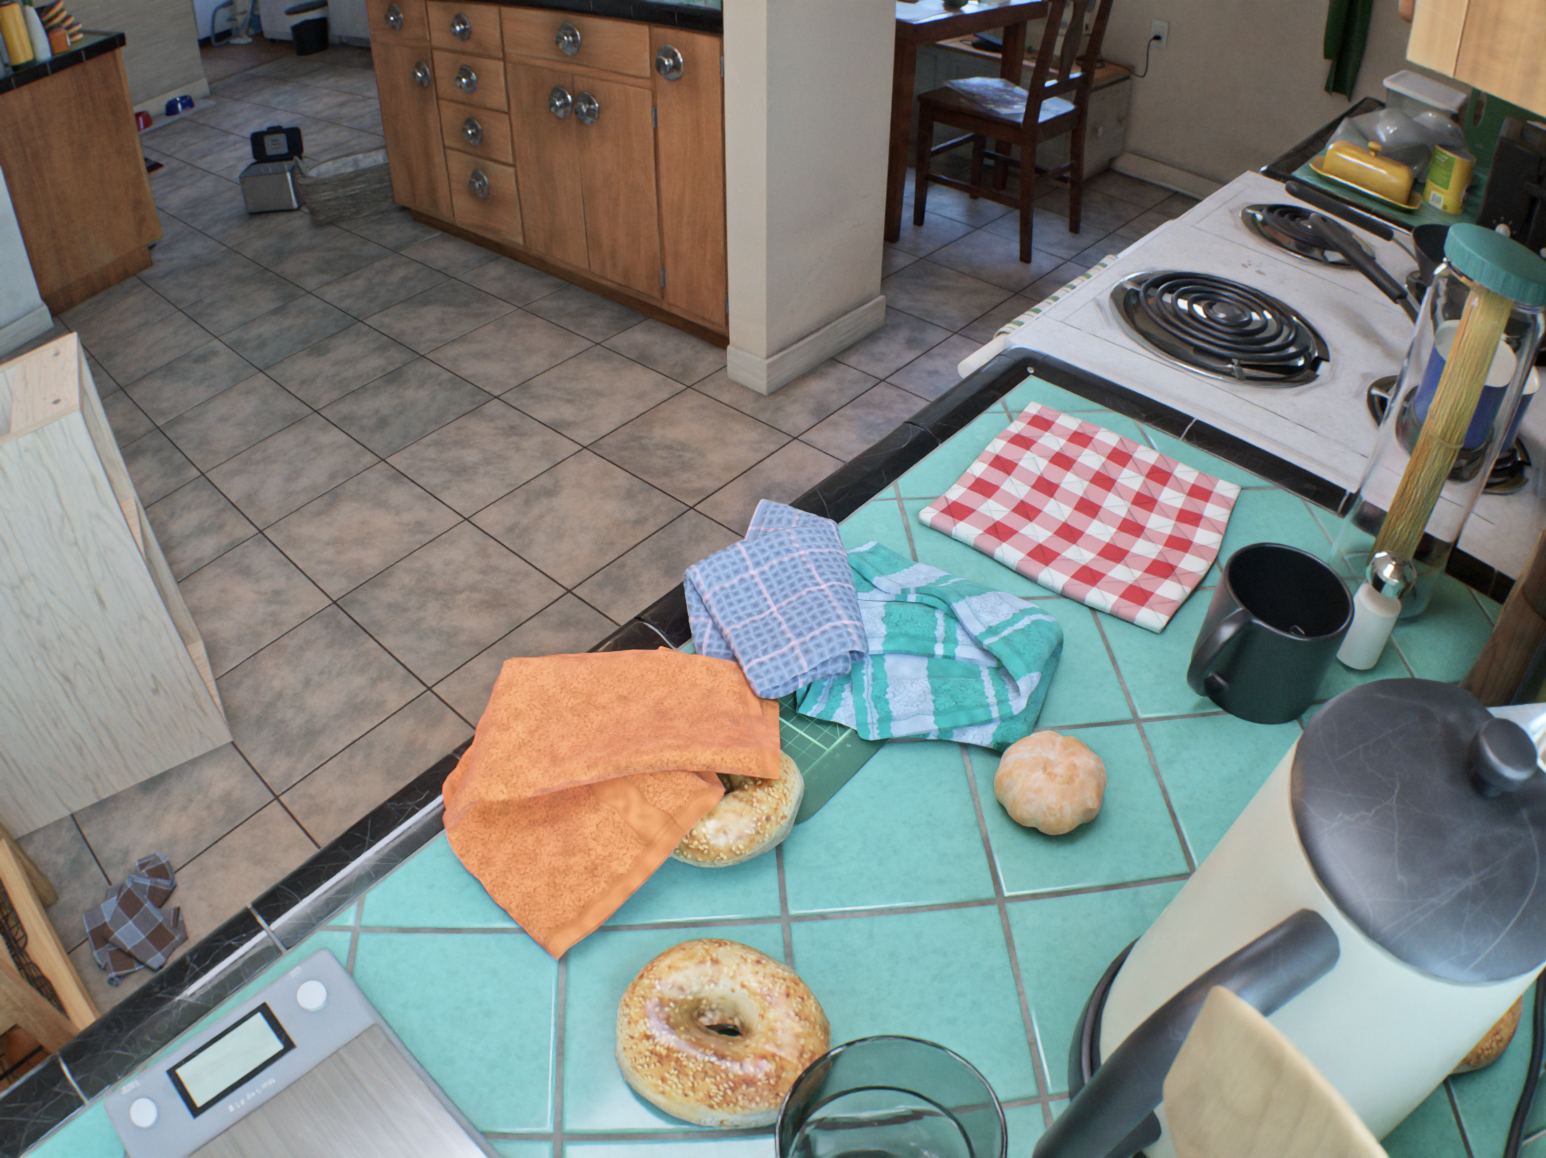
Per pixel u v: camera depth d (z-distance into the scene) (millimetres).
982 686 590
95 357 2805
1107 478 765
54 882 1452
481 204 2983
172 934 1405
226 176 4001
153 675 1540
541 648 1903
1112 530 720
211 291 3093
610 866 498
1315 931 263
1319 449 824
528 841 520
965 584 646
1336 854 268
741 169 2212
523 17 2414
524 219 2878
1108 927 497
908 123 2981
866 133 2376
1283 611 633
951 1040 454
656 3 2101
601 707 555
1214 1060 172
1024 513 733
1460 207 1335
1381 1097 280
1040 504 742
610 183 2550
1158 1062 254
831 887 518
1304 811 284
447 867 521
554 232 2816
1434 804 272
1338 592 584
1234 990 251
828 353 2672
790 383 2589
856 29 2159
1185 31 3352
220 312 2969
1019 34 3217
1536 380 772
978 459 774
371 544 2120
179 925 1420
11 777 1444
